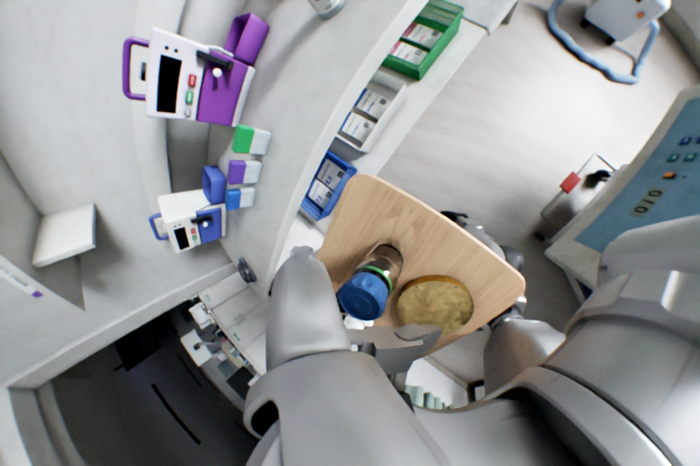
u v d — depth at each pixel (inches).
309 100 7.22
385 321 13.02
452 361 49.81
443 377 47.93
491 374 6.76
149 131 7.33
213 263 32.61
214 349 161.64
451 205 34.06
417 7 3.15
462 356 46.68
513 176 24.29
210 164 15.85
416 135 31.73
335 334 2.26
